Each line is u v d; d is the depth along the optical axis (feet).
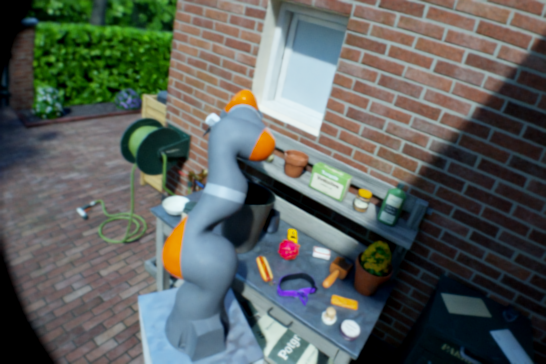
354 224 5.327
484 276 4.479
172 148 6.495
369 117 4.733
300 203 5.791
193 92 6.449
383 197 4.856
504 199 4.106
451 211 4.493
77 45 12.966
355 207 4.670
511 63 3.686
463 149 4.214
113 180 9.741
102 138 12.003
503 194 4.088
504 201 4.109
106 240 7.353
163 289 5.673
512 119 3.832
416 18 4.085
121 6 40.028
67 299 5.548
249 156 3.333
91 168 9.925
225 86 5.971
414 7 4.053
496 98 3.862
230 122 3.212
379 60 4.454
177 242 2.918
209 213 3.028
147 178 9.804
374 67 4.514
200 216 3.010
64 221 7.409
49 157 9.652
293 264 4.759
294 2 4.989
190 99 6.527
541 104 3.625
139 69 16.222
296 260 4.861
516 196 4.013
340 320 4.021
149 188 9.972
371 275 4.282
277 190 5.983
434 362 3.865
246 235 4.484
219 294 3.074
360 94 4.723
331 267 4.770
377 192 4.884
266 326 5.560
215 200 3.049
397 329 5.435
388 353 5.673
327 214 5.552
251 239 4.584
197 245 2.922
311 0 4.711
